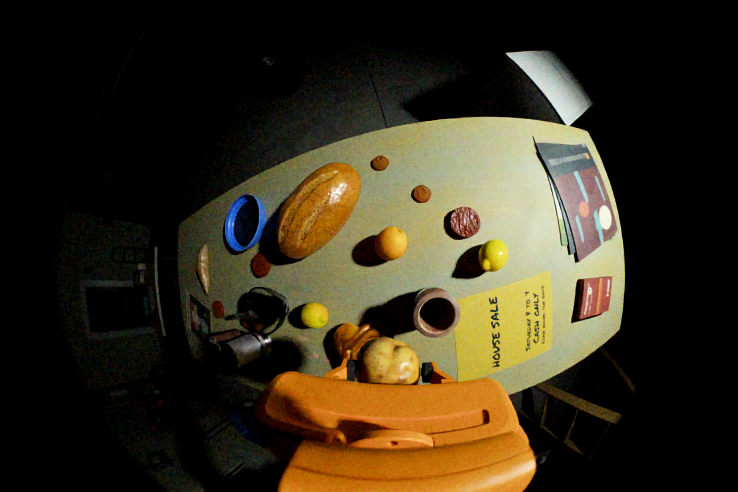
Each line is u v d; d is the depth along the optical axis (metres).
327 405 0.102
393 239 0.335
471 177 0.360
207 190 1.813
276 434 0.065
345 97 1.341
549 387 0.537
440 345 0.355
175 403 1.229
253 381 0.494
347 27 1.479
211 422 1.215
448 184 0.374
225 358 0.368
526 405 0.735
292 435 0.065
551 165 0.282
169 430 0.614
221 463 0.620
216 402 1.665
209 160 1.899
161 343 2.185
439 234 0.374
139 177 5.139
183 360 1.969
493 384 0.104
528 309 0.301
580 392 0.494
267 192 0.511
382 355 0.164
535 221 0.309
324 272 0.439
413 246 0.388
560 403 0.583
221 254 0.559
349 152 0.445
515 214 0.326
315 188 0.342
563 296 0.269
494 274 0.335
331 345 0.423
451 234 0.367
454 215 0.355
